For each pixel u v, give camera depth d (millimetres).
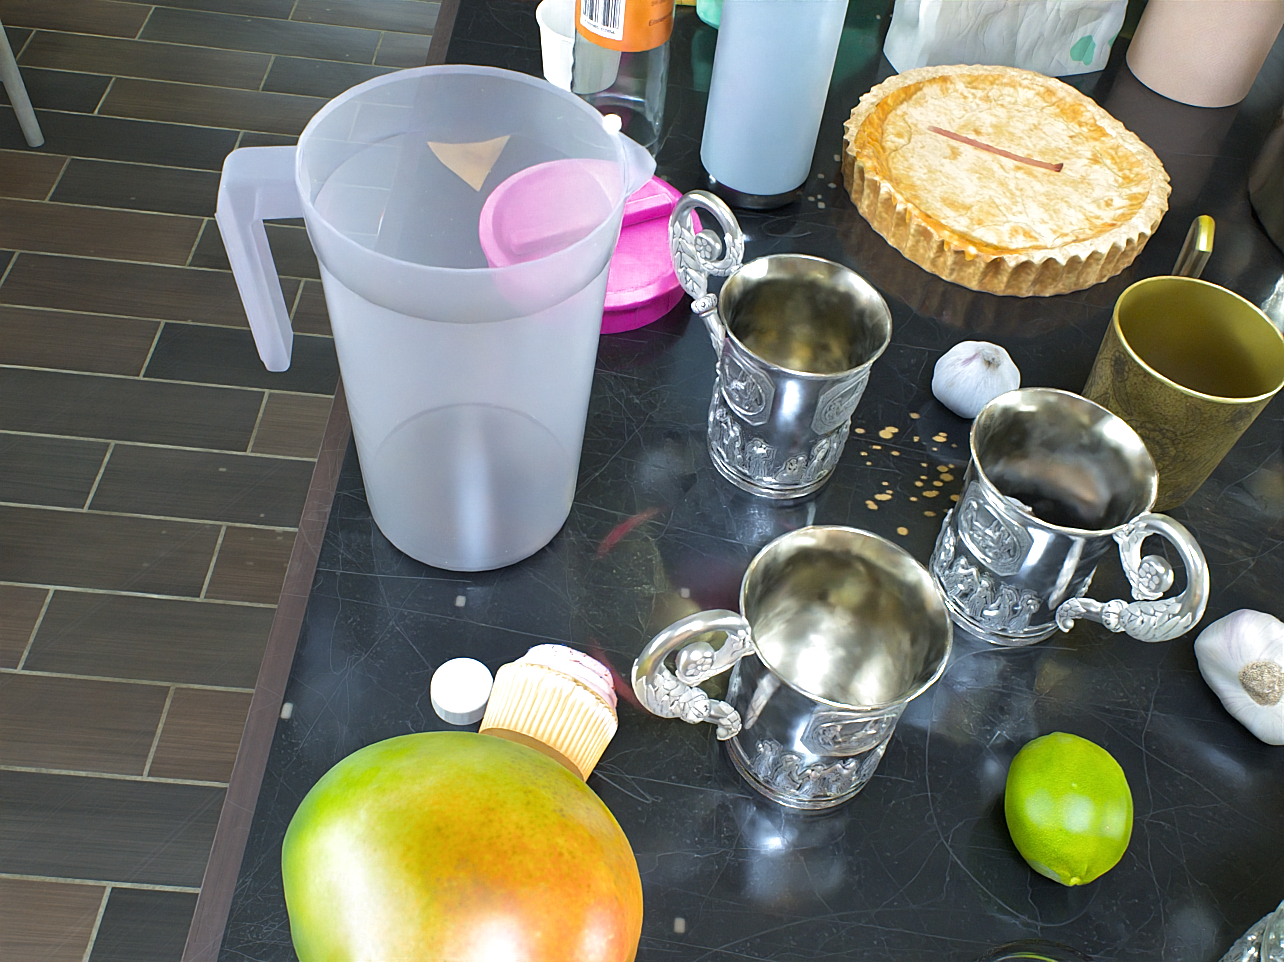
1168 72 1014
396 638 626
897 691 576
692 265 698
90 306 2053
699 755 601
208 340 2030
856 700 628
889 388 776
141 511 1799
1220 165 971
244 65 2532
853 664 616
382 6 2724
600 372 760
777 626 601
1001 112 944
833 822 585
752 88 799
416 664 618
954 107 941
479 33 989
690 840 573
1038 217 864
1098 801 544
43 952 1399
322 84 2516
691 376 766
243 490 1841
